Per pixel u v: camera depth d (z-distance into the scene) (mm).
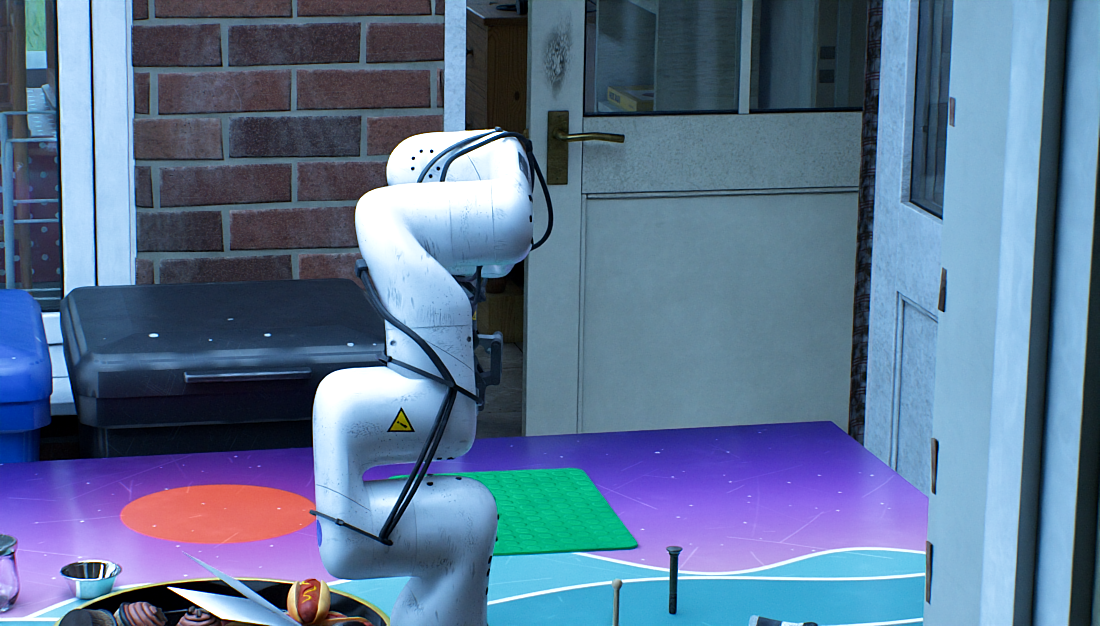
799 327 5586
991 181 1713
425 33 4448
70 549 3441
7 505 3614
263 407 3939
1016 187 1596
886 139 4630
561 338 5467
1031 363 1558
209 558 3415
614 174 5414
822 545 3504
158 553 3431
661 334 5524
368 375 2645
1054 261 1546
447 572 2654
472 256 2716
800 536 3539
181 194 4421
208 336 3963
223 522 3558
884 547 3500
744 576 3380
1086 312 1505
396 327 2649
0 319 4046
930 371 4501
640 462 3854
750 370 5584
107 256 4533
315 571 3373
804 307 5578
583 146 5387
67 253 4509
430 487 2654
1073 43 1510
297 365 3930
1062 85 1524
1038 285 1548
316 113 4441
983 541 1747
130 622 3003
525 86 7811
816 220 5541
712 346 5554
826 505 3671
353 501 2616
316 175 4463
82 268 4520
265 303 4155
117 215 4521
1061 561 1551
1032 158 1541
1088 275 1501
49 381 3883
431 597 2660
